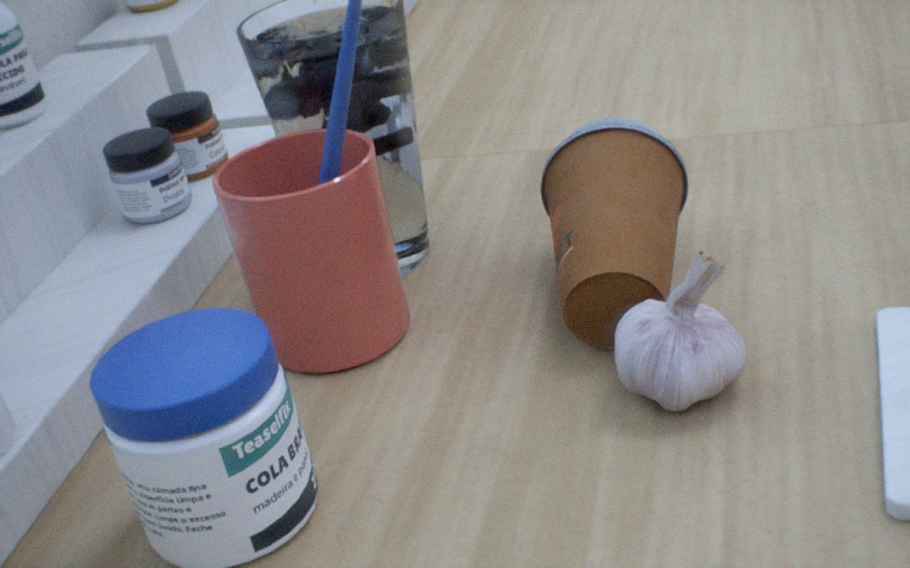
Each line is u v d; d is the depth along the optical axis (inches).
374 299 23.27
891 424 18.89
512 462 20.32
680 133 30.69
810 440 19.45
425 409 22.11
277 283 22.69
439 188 30.39
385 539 19.20
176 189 28.02
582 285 21.83
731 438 19.85
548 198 24.75
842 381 20.64
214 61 35.16
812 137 29.12
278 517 19.14
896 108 29.70
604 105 33.19
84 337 23.90
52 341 23.99
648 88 33.69
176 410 17.64
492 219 28.35
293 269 22.42
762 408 20.39
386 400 22.59
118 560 19.92
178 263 26.57
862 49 33.39
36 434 21.35
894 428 18.79
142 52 31.39
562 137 31.79
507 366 22.86
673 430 20.30
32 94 27.78
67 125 27.81
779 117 30.46
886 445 18.48
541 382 22.20
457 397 22.27
